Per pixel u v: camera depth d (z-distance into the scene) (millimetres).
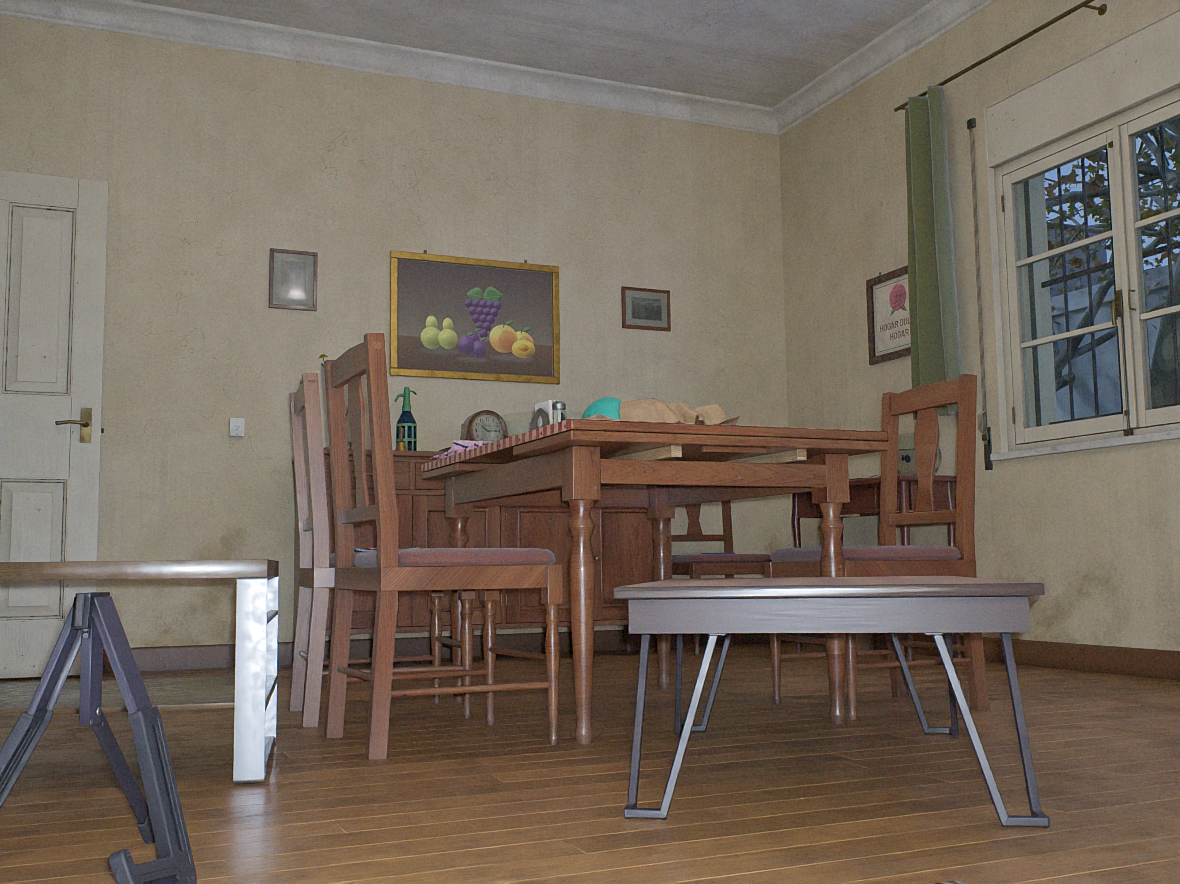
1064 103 4648
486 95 5882
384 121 5656
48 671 1624
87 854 1769
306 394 3236
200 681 2767
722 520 6081
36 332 4781
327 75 5567
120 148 5162
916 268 5184
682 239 6248
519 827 1914
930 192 5219
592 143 6092
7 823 1994
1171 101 4223
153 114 5233
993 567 4927
